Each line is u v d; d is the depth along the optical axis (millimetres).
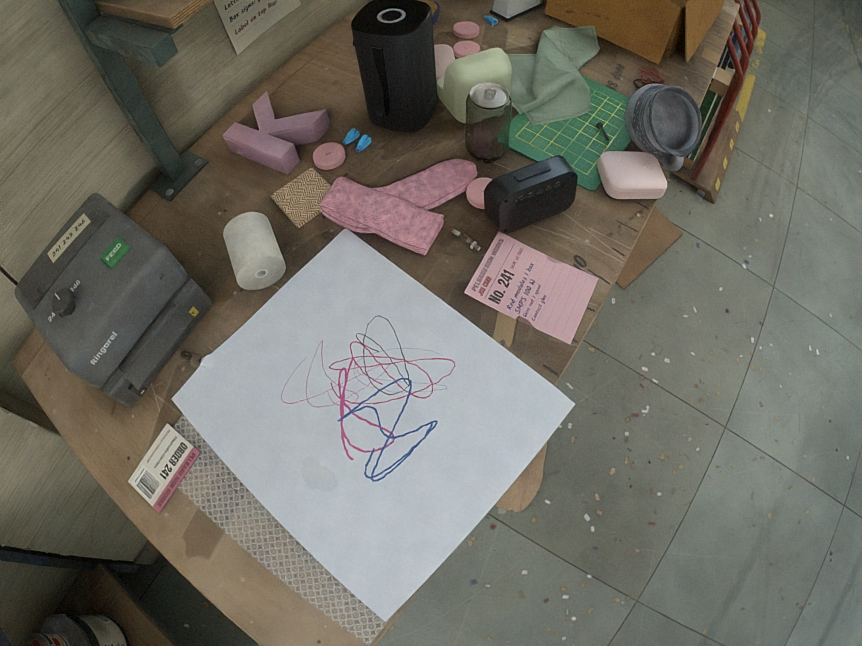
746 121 1842
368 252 715
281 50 914
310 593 532
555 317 655
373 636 507
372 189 725
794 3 2349
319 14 937
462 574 1237
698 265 1563
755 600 1098
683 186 1702
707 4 844
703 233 1613
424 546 546
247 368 652
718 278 1537
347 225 729
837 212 1622
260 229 672
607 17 852
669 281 1546
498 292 674
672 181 1714
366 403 623
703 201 1670
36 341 700
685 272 1555
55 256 567
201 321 691
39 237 664
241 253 651
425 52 689
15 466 703
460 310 670
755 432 1313
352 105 848
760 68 2008
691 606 1126
